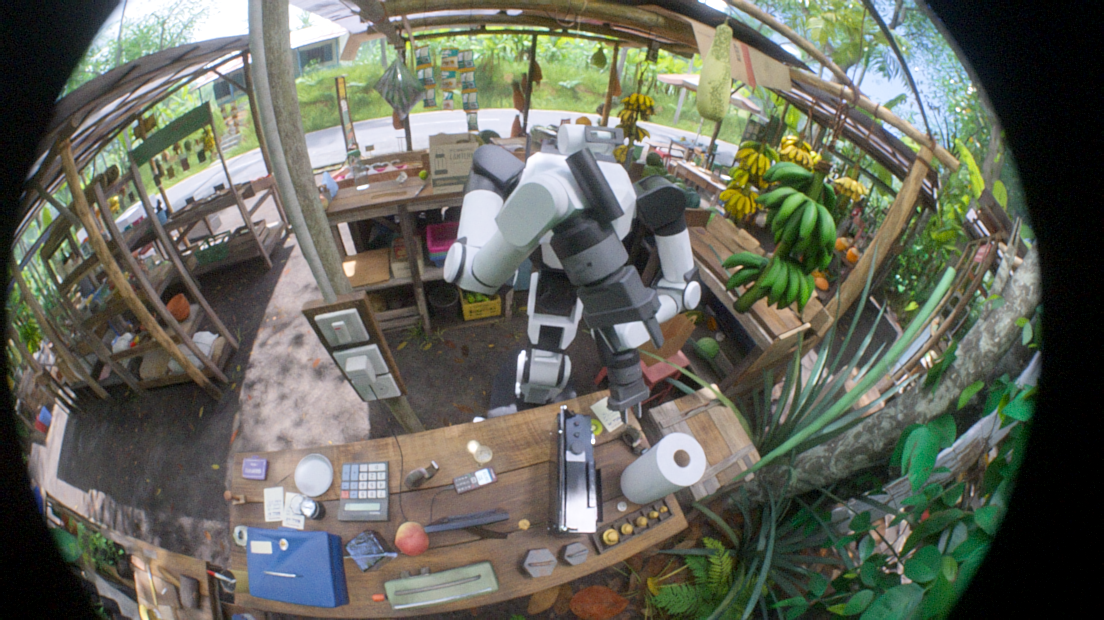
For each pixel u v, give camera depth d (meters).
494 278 0.497
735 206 1.682
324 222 0.347
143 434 1.035
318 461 0.684
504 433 0.817
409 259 1.582
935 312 1.395
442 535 0.610
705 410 1.106
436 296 2.139
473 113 1.118
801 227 0.395
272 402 1.528
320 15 0.720
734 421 1.074
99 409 0.897
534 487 0.716
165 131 0.968
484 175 0.619
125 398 1.133
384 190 1.393
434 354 1.923
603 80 11.121
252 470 0.602
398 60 0.854
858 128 1.486
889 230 0.739
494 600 0.509
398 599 0.404
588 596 1.009
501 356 1.954
